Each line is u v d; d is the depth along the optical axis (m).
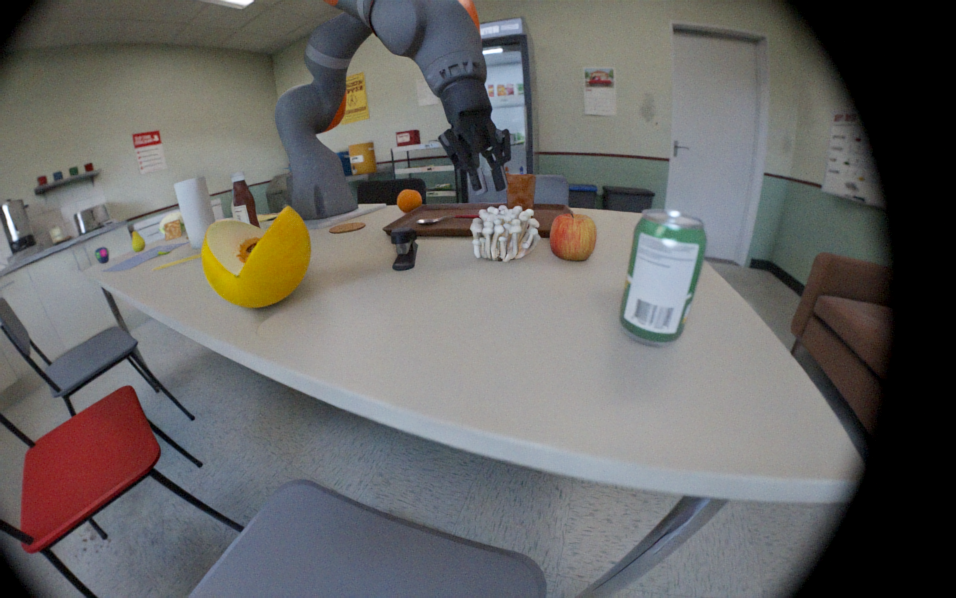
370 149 2.865
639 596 0.443
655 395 0.182
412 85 2.762
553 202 1.164
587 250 0.416
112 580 0.477
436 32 0.357
